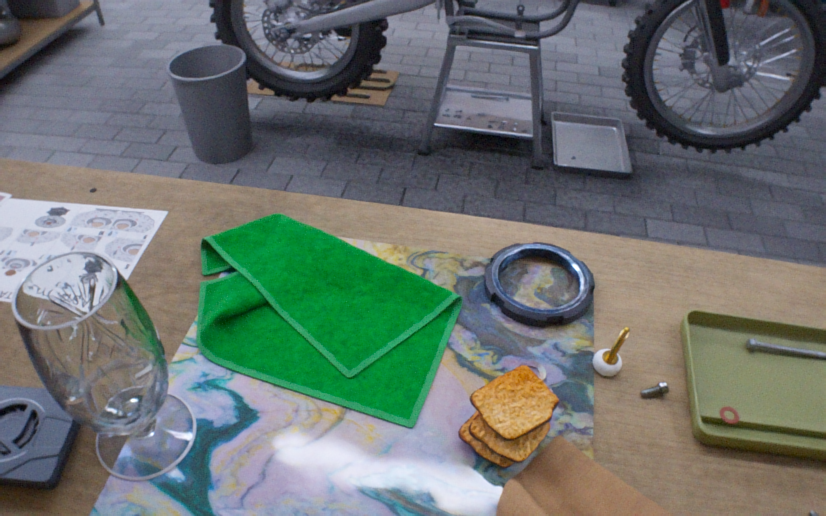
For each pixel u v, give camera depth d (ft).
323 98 7.599
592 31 10.157
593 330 1.745
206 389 1.591
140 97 8.464
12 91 8.736
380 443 1.488
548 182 7.024
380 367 1.644
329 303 1.796
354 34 6.991
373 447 1.479
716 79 6.161
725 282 1.892
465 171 7.154
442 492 1.396
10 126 7.984
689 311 1.727
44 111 8.259
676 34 10.232
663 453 1.467
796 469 1.422
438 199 6.776
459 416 1.544
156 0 11.253
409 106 8.207
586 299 1.781
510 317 1.772
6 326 1.737
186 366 1.643
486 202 6.748
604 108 8.280
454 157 7.357
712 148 7.013
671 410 1.556
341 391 1.588
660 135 7.077
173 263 1.938
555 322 1.757
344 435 1.502
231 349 1.678
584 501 1.341
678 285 1.882
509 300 1.773
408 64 9.106
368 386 1.600
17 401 1.451
